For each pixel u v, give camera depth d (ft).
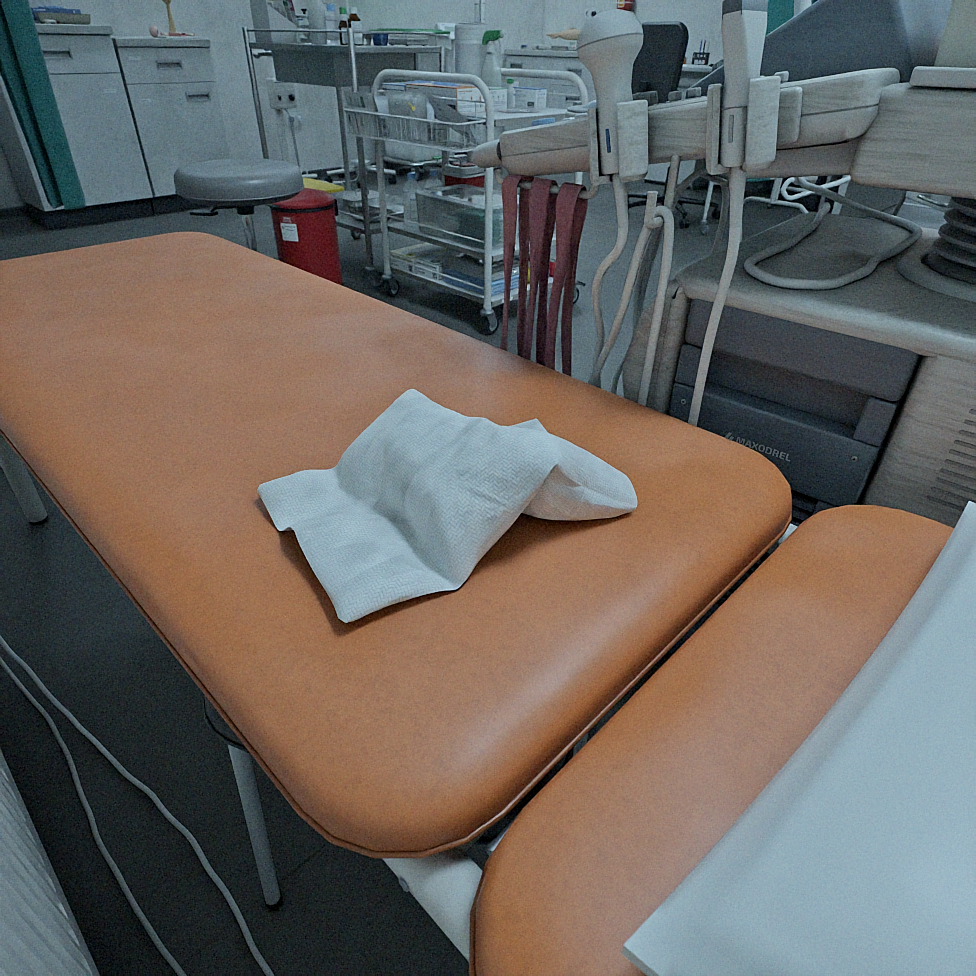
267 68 13.902
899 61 1.989
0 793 2.172
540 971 0.976
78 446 2.171
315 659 1.442
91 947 2.498
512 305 8.554
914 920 0.791
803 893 0.839
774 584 1.678
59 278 3.593
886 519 1.901
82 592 4.071
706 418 2.606
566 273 2.898
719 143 2.037
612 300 8.775
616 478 1.857
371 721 1.314
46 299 3.312
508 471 1.605
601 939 1.002
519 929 1.026
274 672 1.420
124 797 2.987
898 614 1.582
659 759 1.255
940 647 1.154
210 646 1.502
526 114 6.849
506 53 17.972
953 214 2.349
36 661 3.622
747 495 1.998
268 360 2.759
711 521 1.884
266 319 3.152
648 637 1.571
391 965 2.462
